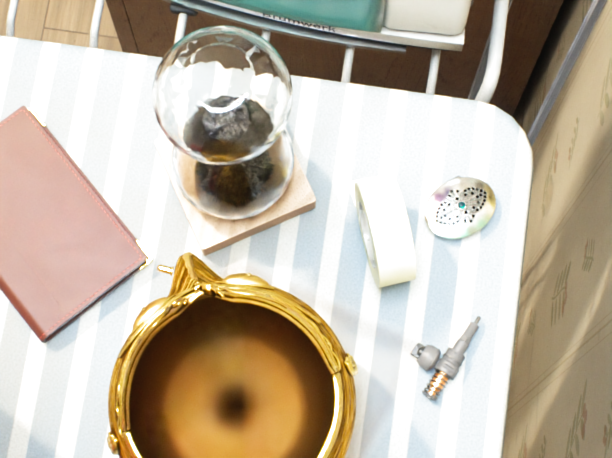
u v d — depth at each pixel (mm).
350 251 757
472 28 1364
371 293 752
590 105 1127
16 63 783
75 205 750
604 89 1070
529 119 1541
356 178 767
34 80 780
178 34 805
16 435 733
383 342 745
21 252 744
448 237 752
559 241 1192
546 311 1211
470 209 752
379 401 738
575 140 1182
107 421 735
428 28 769
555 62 1386
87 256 744
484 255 757
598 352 944
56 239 746
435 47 783
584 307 1024
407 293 752
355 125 774
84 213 749
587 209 1071
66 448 732
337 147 771
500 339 746
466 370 742
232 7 790
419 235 759
